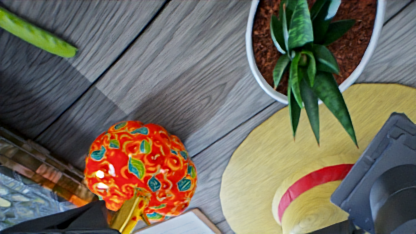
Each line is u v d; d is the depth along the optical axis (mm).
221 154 448
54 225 180
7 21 332
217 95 376
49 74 366
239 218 556
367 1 237
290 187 464
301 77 242
